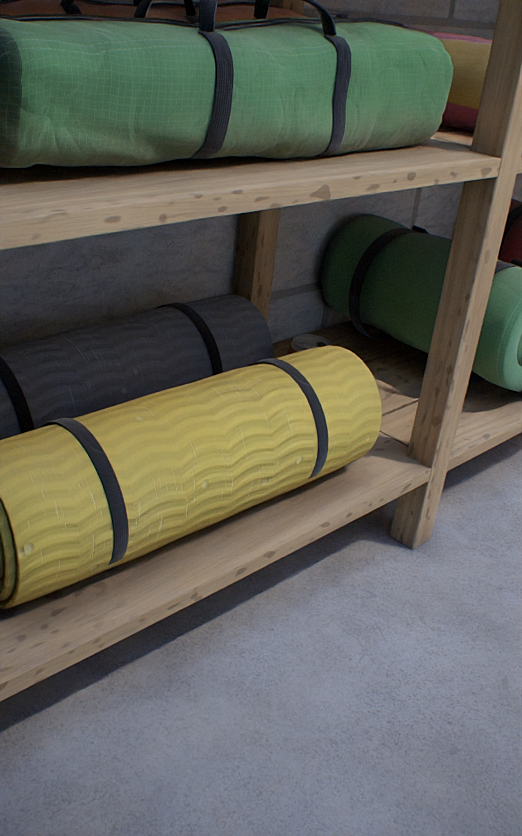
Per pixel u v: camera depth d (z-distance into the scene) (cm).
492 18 157.6
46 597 87.7
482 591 118.1
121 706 93.9
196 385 98.0
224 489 93.6
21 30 61.4
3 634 82.3
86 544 82.6
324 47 80.7
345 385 106.2
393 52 87.4
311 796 86.0
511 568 123.4
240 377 100.5
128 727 91.5
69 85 63.4
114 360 105.7
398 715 96.7
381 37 86.6
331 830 82.6
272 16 101.0
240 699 96.6
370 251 142.2
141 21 72.0
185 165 78.3
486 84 97.4
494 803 87.1
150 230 123.0
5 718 90.7
